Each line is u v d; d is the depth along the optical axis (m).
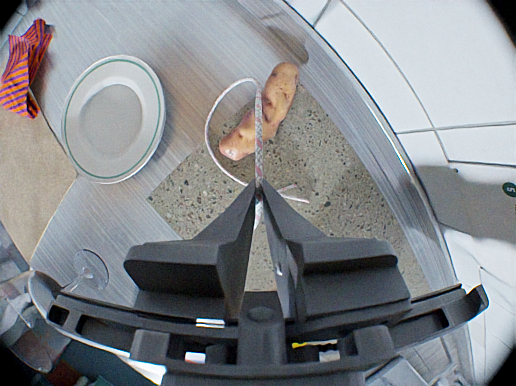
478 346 0.274
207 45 0.237
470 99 0.097
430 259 0.298
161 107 0.225
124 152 0.237
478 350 0.281
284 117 0.232
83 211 0.258
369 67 0.171
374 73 0.172
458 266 0.237
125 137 0.238
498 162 0.101
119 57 0.209
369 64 0.168
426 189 0.221
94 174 0.231
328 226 0.283
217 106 0.251
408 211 0.279
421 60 0.114
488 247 0.149
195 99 0.248
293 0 0.171
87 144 0.232
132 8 0.216
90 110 0.227
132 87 0.227
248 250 0.102
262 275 0.288
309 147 0.265
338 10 0.142
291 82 0.213
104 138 0.235
